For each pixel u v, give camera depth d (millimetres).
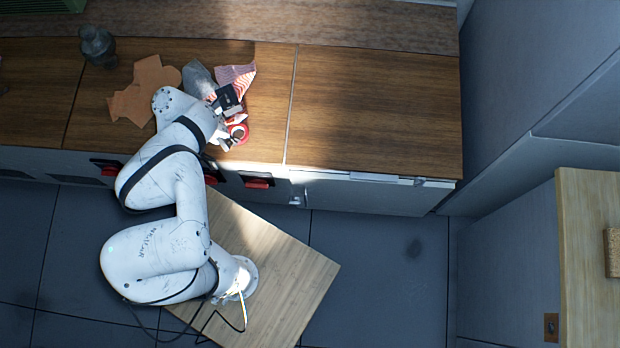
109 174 1408
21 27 1376
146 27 1367
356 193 1437
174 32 1361
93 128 1259
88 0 1406
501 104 1111
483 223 1440
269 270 1201
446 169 1230
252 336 1147
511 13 1060
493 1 1197
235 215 1246
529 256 1076
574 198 918
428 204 1504
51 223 1792
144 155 705
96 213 1808
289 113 1298
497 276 1274
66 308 1684
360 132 1261
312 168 1238
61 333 1652
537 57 906
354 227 1804
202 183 693
